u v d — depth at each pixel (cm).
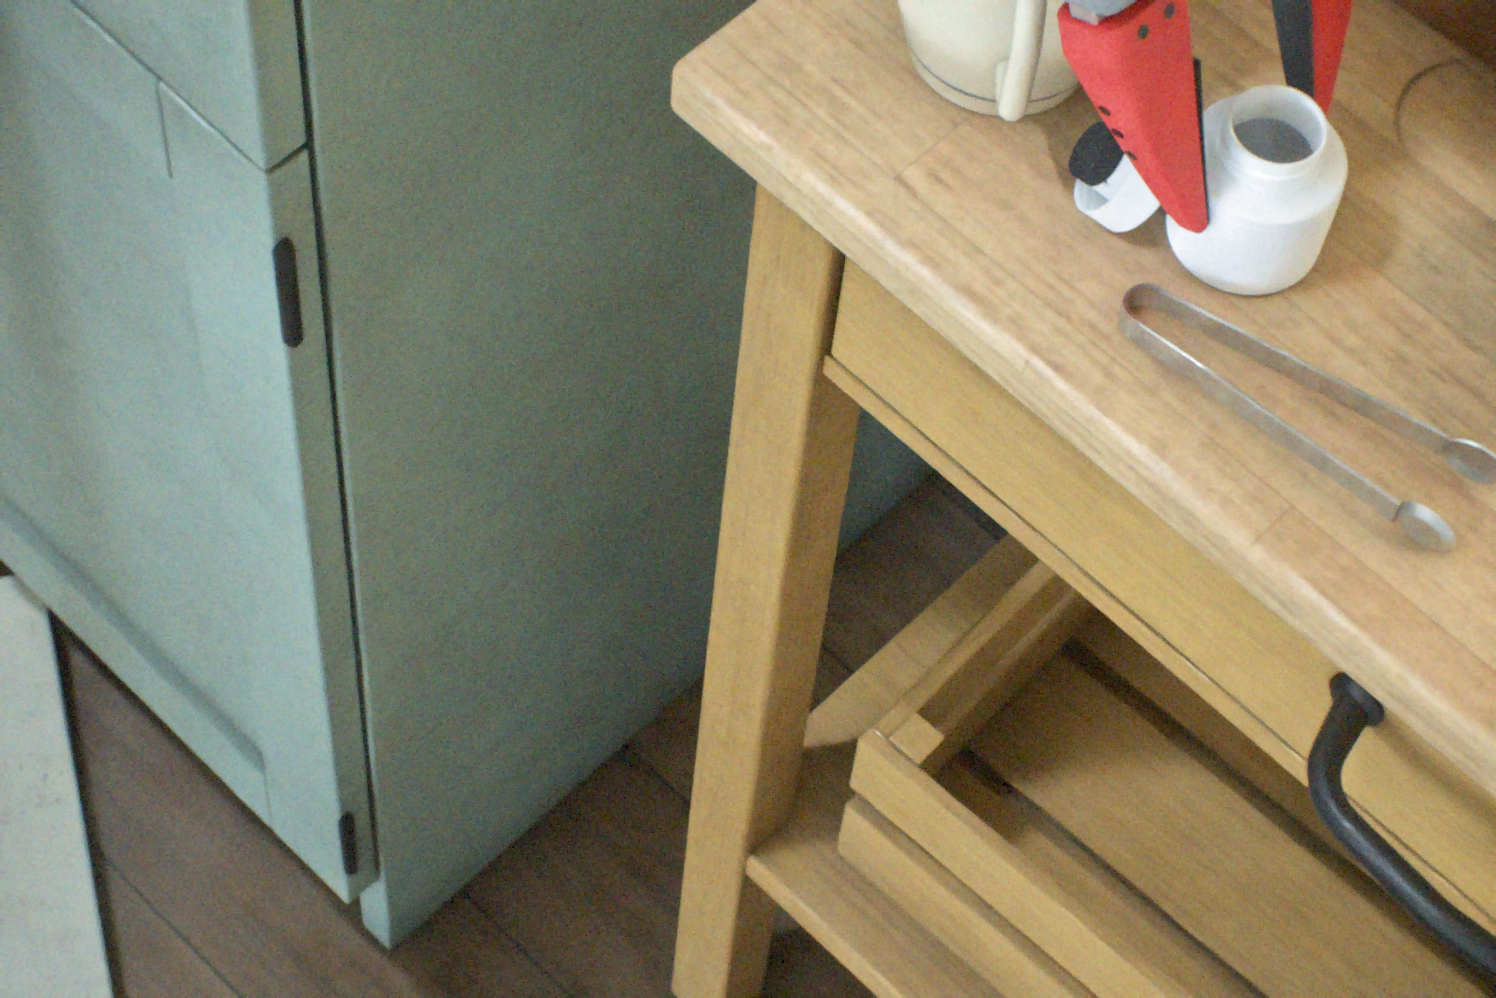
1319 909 148.5
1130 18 88.3
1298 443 94.7
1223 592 102.8
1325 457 94.2
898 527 184.3
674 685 175.9
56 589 164.0
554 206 125.7
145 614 157.8
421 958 168.7
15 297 141.0
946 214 99.2
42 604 176.6
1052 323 97.4
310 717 144.2
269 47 102.9
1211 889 148.7
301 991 167.4
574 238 129.0
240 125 106.8
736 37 102.3
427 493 134.3
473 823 165.6
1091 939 135.0
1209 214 95.7
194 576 147.3
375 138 111.5
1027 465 107.1
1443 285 99.1
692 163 132.9
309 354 118.6
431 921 169.9
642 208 132.0
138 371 134.5
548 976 168.7
